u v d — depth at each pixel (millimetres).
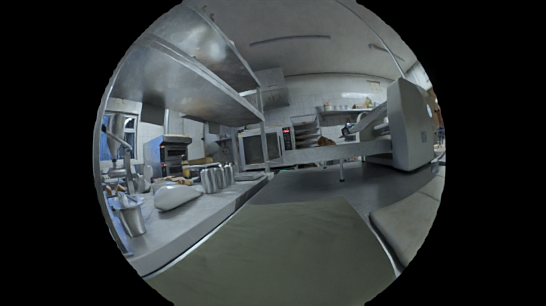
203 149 3501
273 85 2142
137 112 1921
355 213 228
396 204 176
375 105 2457
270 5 864
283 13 1047
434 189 90
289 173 952
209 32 394
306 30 1421
